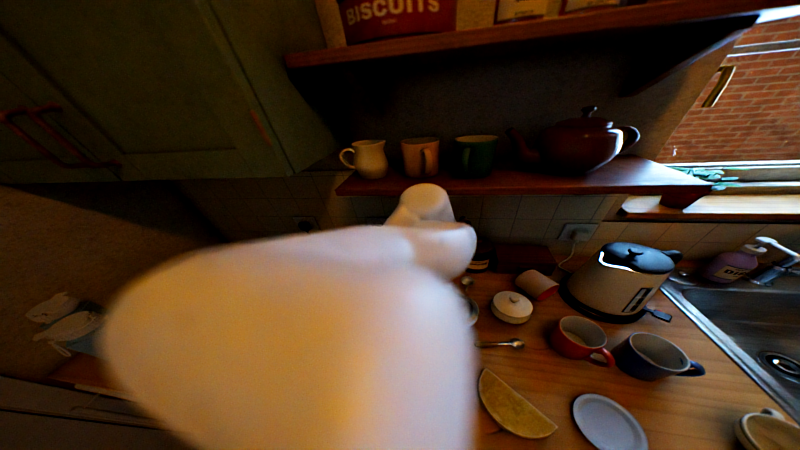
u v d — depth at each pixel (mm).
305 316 60
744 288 620
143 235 751
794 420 391
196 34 251
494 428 414
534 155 448
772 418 363
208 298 72
